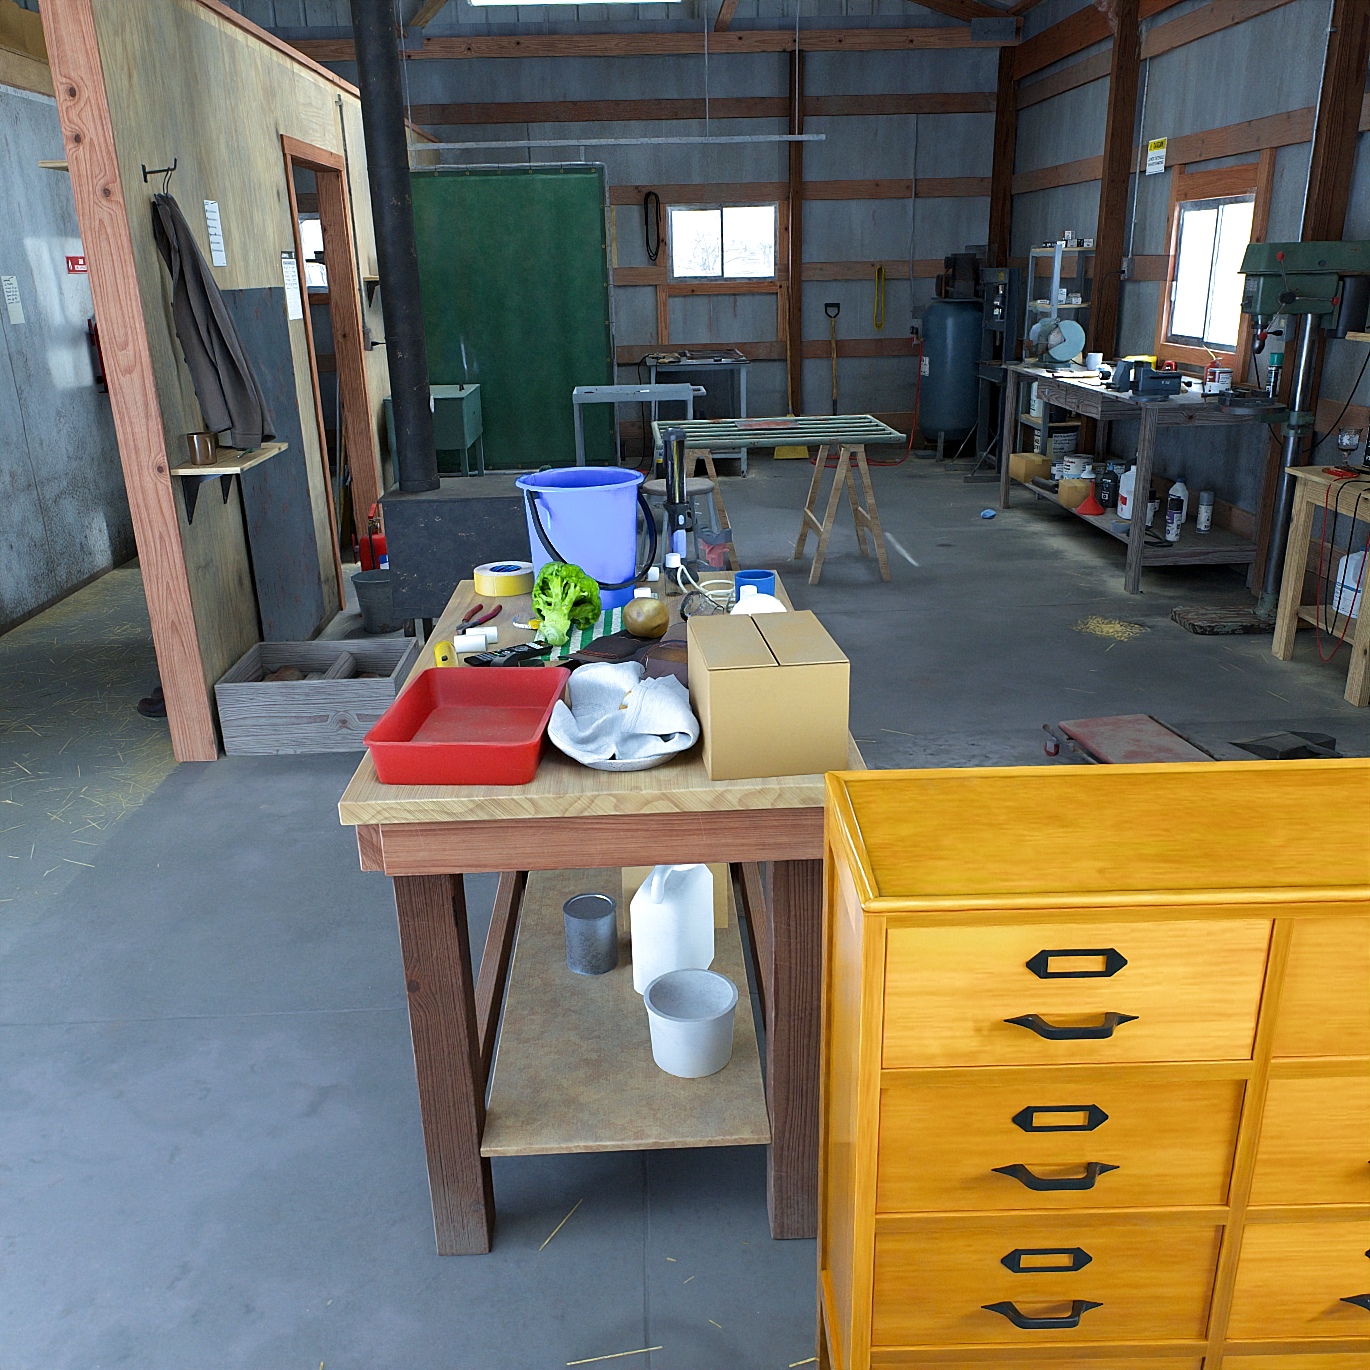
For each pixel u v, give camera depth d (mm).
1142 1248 1323
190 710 4012
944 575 6200
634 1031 2224
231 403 3838
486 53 9105
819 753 1711
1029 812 1368
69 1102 2409
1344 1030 1229
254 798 3780
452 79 9248
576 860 1727
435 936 1803
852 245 9766
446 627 2472
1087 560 6427
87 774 3995
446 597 4777
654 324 9912
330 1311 1909
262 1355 1835
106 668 5070
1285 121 5525
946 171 9607
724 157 9508
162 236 3736
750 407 10168
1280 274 4731
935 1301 1347
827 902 1488
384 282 4533
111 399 3668
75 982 2819
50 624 5735
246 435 3881
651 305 9861
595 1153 2234
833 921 1489
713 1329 1860
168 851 3447
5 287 5705
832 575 6256
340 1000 2723
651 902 2247
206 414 3851
